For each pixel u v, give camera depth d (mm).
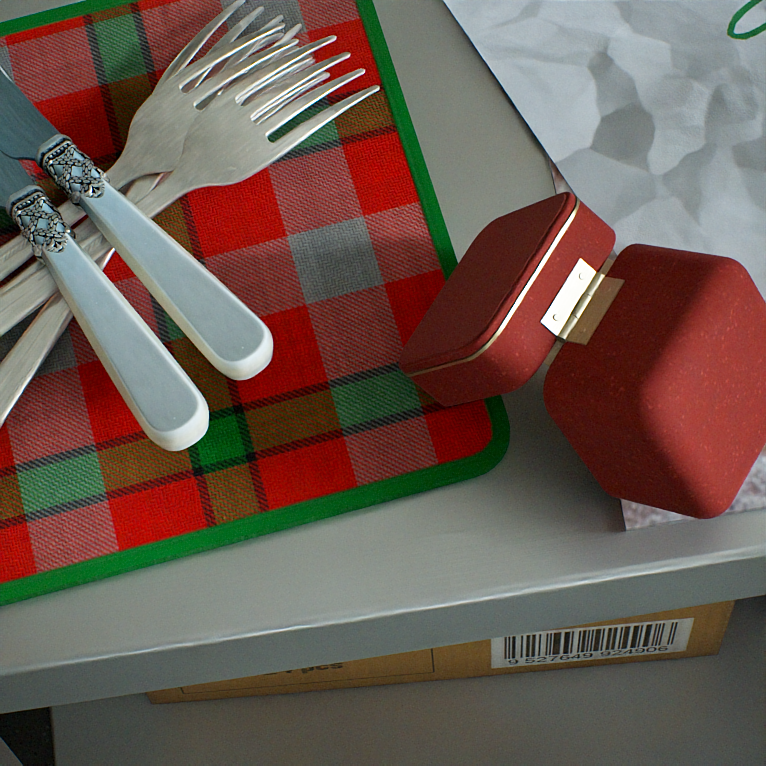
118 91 587
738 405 498
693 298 487
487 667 1195
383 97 582
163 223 567
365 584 523
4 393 542
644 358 483
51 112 585
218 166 559
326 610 520
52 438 541
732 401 495
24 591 523
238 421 540
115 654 519
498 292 503
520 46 588
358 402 541
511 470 535
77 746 1205
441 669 1192
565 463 535
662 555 522
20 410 545
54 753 1205
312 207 567
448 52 592
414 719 1203
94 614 523
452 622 532
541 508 530
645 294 496
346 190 569
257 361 519
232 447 537
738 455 501
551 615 539
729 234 558
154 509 531
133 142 566
